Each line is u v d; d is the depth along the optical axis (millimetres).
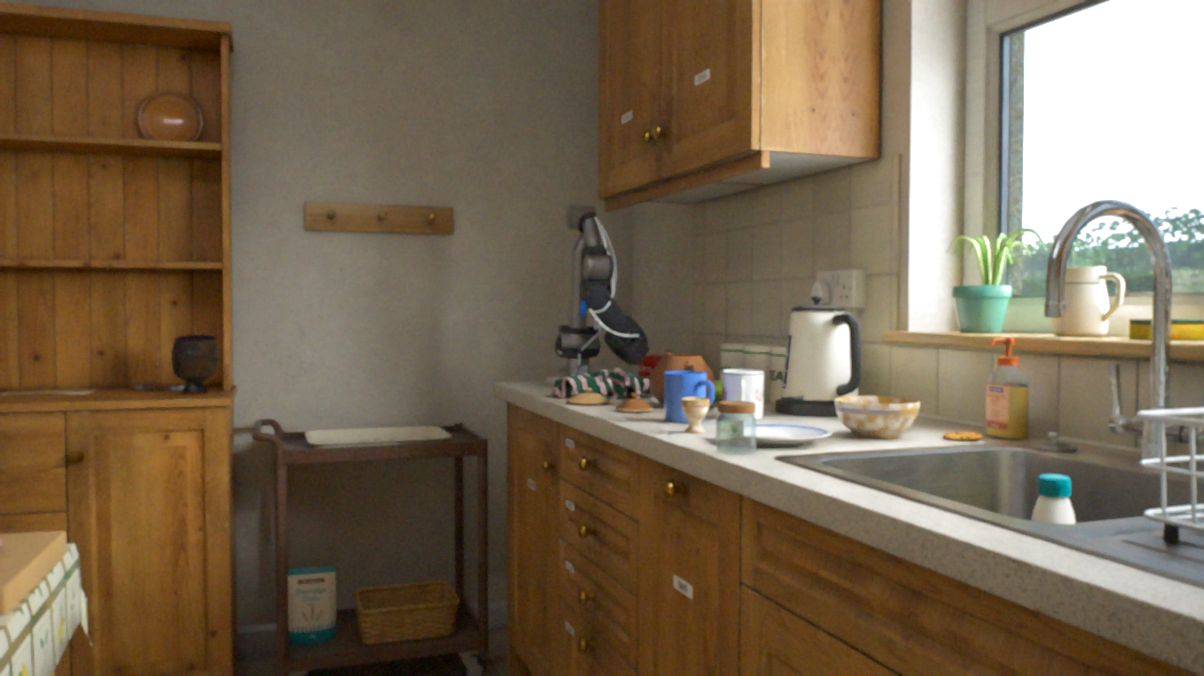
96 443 2397
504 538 3232
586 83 3278
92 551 2396
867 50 1958
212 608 2499
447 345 3142
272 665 2883
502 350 3207
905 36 1907
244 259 2915
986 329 1720
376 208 3031
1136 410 1392
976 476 1407
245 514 2941
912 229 1903
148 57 2770
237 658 2925
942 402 1801
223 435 2494
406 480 3110
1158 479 1191
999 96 1870
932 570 955
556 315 3269
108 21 2543
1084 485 1299
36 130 2676
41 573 1257
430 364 3125
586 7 3268
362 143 3025
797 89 1904
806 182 2252
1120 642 695
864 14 1953
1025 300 1807
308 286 2983
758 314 2481
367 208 3021
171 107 2791
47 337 2704
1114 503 1251
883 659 1033
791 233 2320
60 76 2692
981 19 1885
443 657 2960
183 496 2467
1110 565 771
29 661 1153
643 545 1702
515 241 3210
